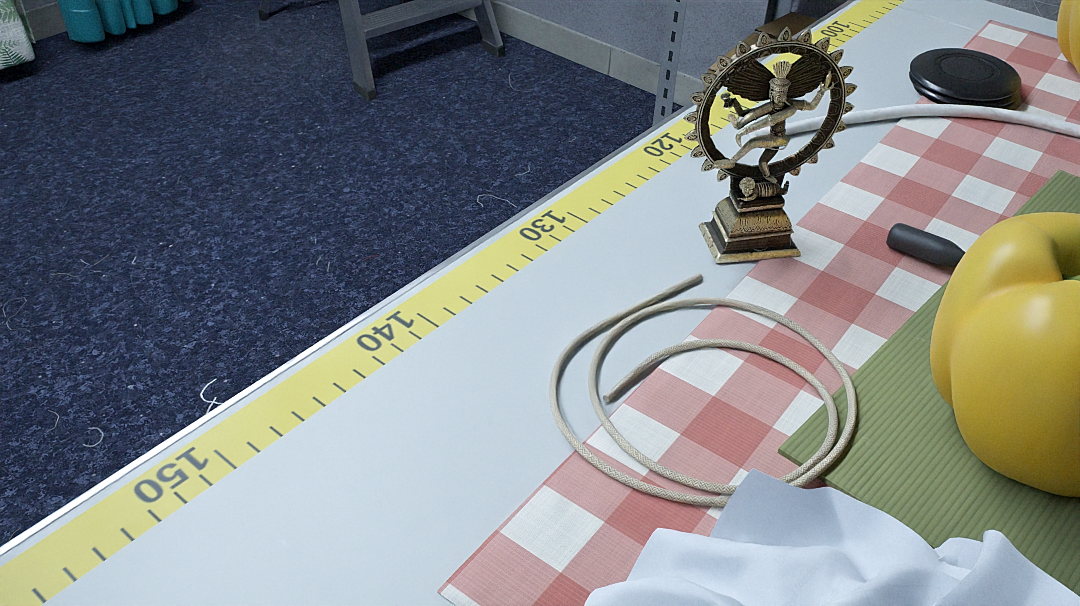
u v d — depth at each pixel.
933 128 0.530
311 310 1.725
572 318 0.400
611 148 2.186
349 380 0.367
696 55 2.263
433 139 2.188
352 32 2.263
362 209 1.969
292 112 2.258
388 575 0.303
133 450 1.464
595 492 0.329
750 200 0.420
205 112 2.244
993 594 0.249
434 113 2.278
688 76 2.298
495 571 0.304
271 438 0.344
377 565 0.306
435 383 0.368
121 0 2.442
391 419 0.353
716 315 0.403
